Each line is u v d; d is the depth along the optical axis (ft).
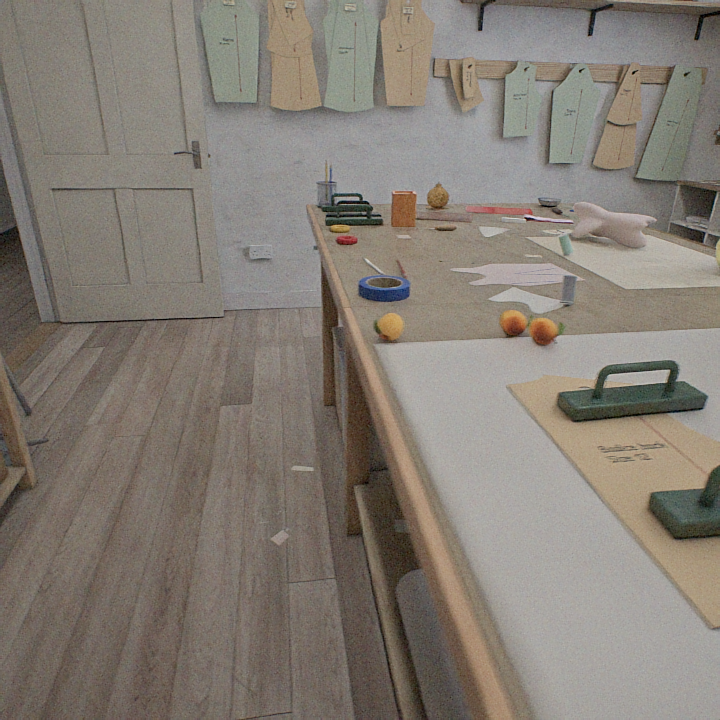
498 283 4.178
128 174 10.272
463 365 2.820
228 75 10.083
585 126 11.541
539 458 2.076
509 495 1.872
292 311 12.196
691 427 2.304
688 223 11.735
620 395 2.383
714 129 12.260
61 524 5.901
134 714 4.080
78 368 9.380
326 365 8.071
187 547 5.630
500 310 3.620
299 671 4.415
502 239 5.628
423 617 3.721
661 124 11.778
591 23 10.882
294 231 11.735
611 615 1.432
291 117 10.794
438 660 3.428
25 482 6.382
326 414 8.123
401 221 6.095
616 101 11.426
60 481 6.571
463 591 1.502
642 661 1.314
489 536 1.689
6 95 9.573
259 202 11.372
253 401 8.439
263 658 4.512
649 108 11.833
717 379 2.725
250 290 12.125
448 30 10.589
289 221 11.631
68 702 4.151
